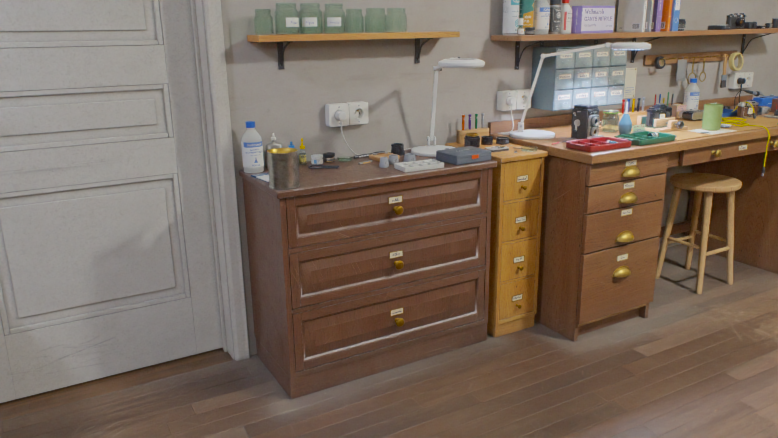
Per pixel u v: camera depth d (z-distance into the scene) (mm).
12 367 2261
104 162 2252
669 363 2488
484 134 2809
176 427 2130
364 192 2225
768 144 2984
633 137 2650
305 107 2456
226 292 2489
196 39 2280
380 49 2554
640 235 2684
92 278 2328
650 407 2206
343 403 2251
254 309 2516
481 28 2768
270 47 2336
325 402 2258
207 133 2376
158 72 2270
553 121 3067
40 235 2211
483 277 2589
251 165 2304
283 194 2061
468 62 2117
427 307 2484
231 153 2337
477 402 2246
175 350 2540
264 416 2182
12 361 2256
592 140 2593
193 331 2558
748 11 3623
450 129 2811
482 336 2667
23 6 2036
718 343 2640
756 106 3227
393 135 2676
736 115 3280
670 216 3205
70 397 2313
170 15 2246
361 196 2227
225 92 2276
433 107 2604
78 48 2132
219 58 2240
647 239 2718
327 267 2223
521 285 2702
